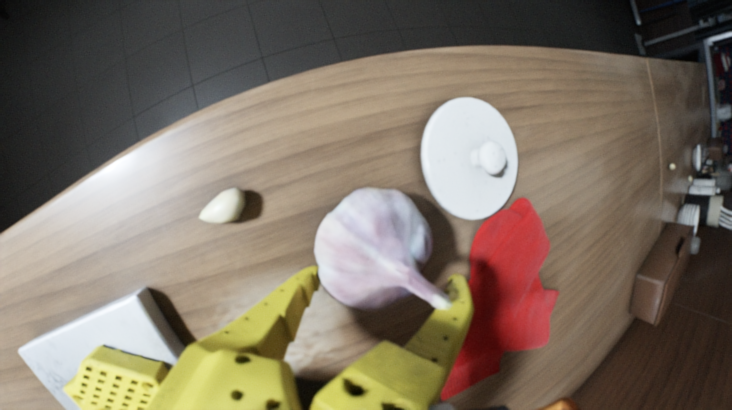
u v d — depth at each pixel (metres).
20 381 0.082
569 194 0.184
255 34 0.827
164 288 0.116
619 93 0.205
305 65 0.900
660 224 0.306
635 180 0.236
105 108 0.691
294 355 0.140
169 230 0.114
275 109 0.120
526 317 0.182
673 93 0.295
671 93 0.289
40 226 0.085
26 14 0.452
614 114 0.202
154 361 0.101
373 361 0.051
